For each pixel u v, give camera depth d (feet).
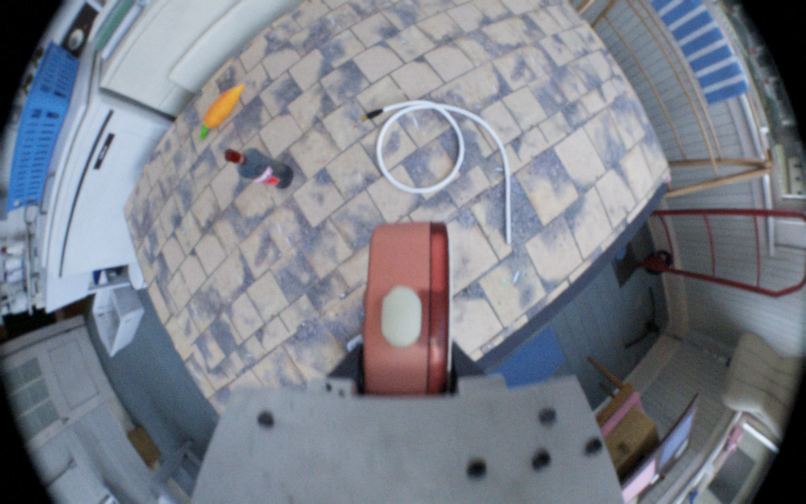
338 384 0.334
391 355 0.375
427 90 1.236
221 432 0.207
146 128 1.284
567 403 0.236
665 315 3.697
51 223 0.695
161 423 4.264
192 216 1.324
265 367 1.412
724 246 1.733
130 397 4.267
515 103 1.229
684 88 1.014
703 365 2.249
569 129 1.237
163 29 0.764
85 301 4.031
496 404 0.252
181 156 1.284
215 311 1.380
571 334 3.755
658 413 2.603
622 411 2.398
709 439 1.175
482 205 1.297
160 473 2.712
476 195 1.293
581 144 1.244
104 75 0.580
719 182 1.067
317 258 1.334
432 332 0.375
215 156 1.285
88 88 0.554
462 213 1.303
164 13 0.660
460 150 1.249
